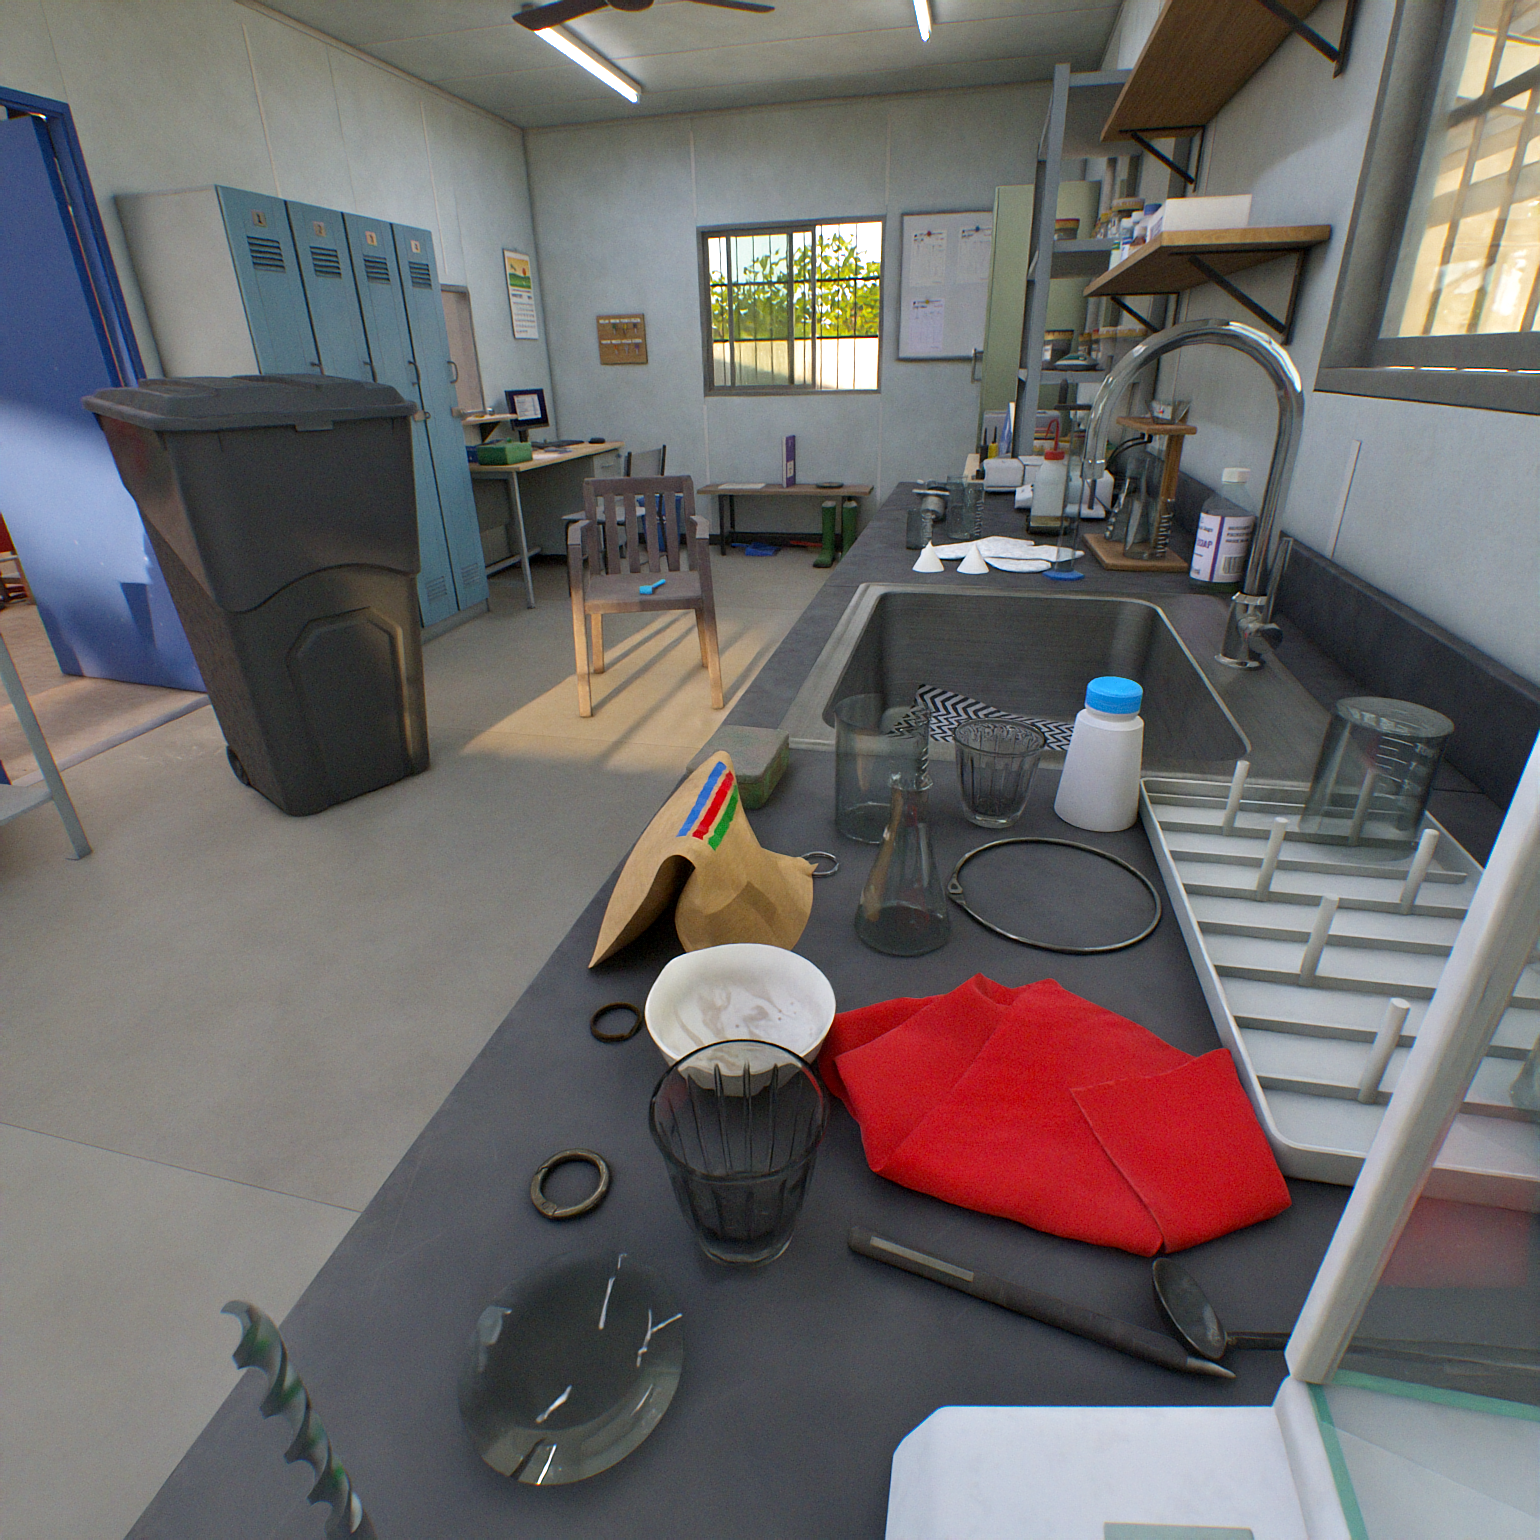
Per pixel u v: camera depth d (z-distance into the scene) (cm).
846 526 538.1
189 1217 131.5
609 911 50.0
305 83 360.2
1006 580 136.3
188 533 206.6
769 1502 26.5
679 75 437.7
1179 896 53.0
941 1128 37.7
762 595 477.7
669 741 295.9
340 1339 31.3
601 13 356.2
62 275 287.4
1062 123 208.6
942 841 63.2
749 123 498.0
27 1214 132.1
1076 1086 40.5
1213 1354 28.7
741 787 67.5
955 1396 29.2
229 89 324.8
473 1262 34.0
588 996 48.5
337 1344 31.2
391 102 412.4
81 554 342.8
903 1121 38.5
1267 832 61.4
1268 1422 22.1
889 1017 44.2
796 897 55.2
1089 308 402.2
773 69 432.3
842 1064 40.7
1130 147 266.5
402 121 421.3
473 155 480.7
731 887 48.5
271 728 234.6
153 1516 26.3
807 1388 29.5
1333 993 46.6
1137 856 60.7
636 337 562.9
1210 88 162.8
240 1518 26.3
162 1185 136.8
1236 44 139.4
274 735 235.8
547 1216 35.6
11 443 330.1
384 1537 25.8
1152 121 185.9
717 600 469.9
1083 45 405.7
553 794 261.2
